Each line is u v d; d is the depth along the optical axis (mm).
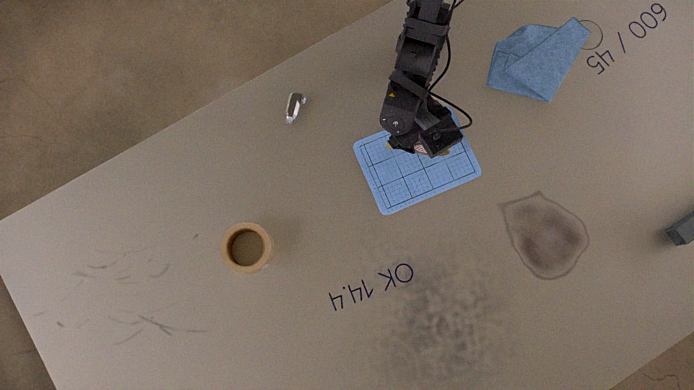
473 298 1136
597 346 1121
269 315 1124
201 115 1203
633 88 1228
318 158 1188
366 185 1178
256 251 1148
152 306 1124
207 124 1199
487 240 1159
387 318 1126
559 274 1147
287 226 1159
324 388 1098
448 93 1220
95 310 1121
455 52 1239
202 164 1182
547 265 1151
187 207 1164
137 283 1132
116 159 1182
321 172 1182
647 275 1149
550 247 1158
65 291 1127
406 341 1117
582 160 1195
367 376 1103
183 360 1105
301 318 1123
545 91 1208
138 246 1147
